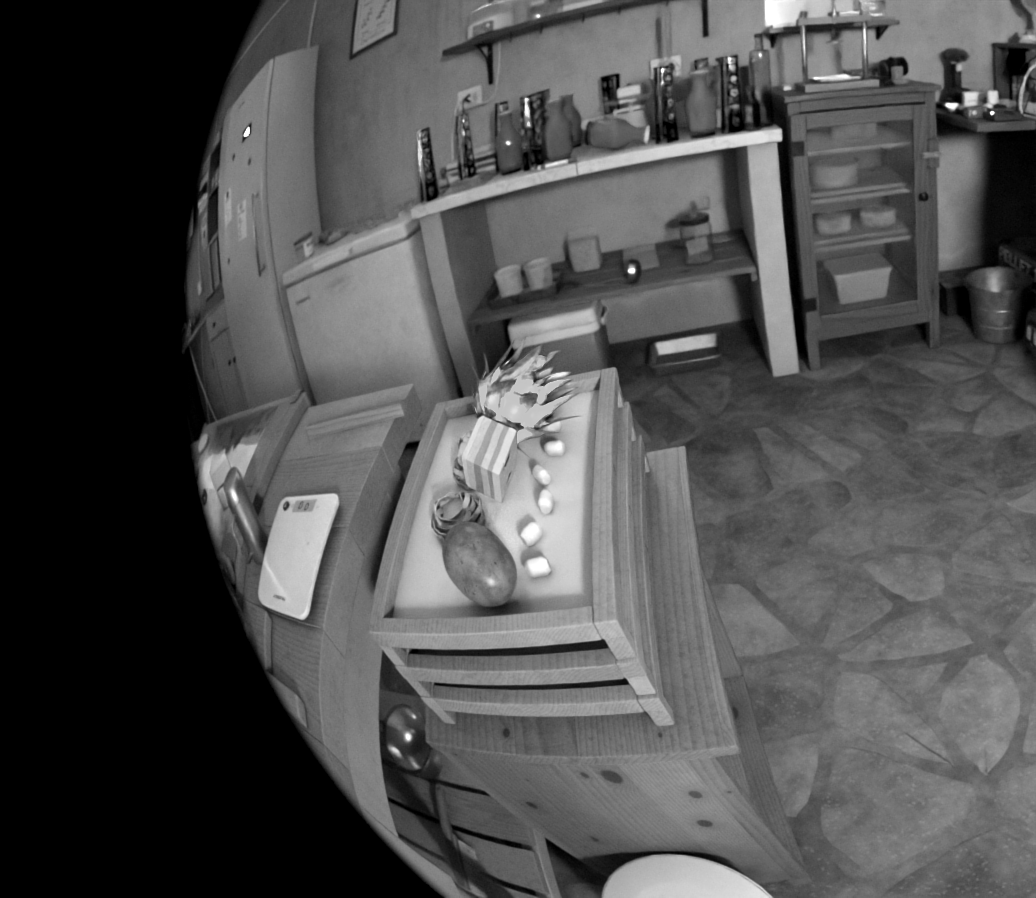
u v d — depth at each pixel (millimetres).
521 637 398
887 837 854
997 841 840
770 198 2088
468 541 413
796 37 2400
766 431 2045
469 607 423
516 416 594
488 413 575
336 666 263
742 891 516
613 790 473
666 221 2516
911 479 1826
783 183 2420
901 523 1659
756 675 1202
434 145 1958
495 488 545
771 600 1408
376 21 1533
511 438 564
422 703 726
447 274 1734
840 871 776
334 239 1505
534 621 409
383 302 1582
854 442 1994
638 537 658
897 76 2186
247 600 187
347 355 1560
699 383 2320
